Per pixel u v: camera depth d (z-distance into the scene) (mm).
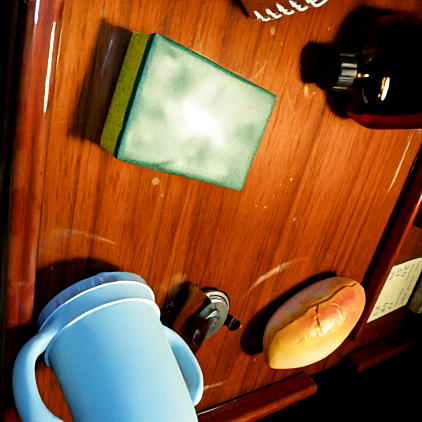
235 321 353
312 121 318
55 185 221
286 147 314
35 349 198
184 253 300
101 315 217
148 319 231
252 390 458
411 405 1953
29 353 194
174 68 197
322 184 362
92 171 230
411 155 434
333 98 321
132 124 196
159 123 205
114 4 198
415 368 1996
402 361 1773
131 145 200
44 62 165
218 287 340
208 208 294
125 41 209
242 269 348
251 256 347
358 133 360
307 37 278
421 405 1913
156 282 296
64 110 206
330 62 275
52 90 173
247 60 258
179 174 226
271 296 393
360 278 492
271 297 394
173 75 199
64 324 215
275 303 403
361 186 401
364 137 368
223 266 332
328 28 285
